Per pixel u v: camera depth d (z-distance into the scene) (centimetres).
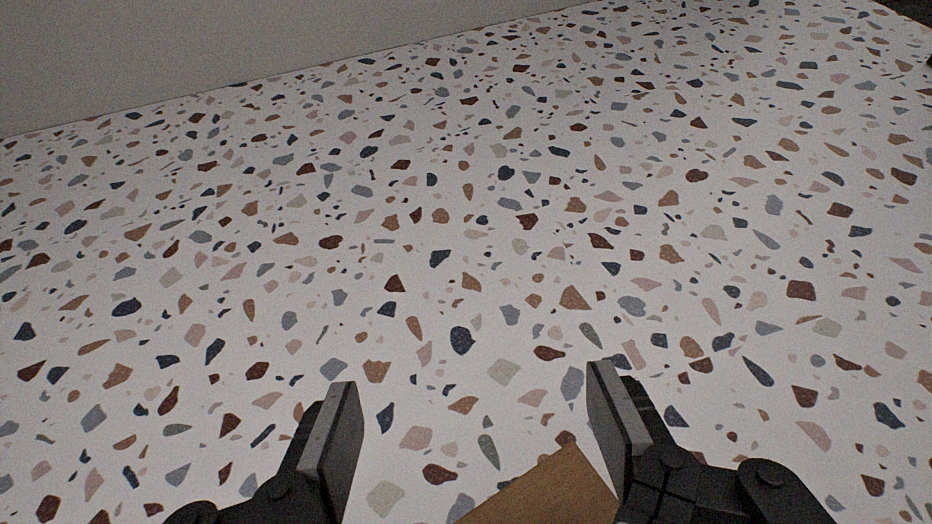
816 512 9.1
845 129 50.0
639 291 39.8
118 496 33.1
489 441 33.2
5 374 40.2
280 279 44.1
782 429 32.0
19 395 38.8
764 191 45.6
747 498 9.7
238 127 60.4
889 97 52.7
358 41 67.7
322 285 43.2
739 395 33.6
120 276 46.1
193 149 58.2
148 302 43.7
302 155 55.5
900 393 32.8
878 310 36.8
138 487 33.3
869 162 46.7
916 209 42.6
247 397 36.9
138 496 33.0
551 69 62.4
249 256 46.2
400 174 51.9
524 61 64.2
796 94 54.5
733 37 63.3
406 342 38.7
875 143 48.3
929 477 29.5
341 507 12.6
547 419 33.8
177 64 63.1
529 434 33.2
